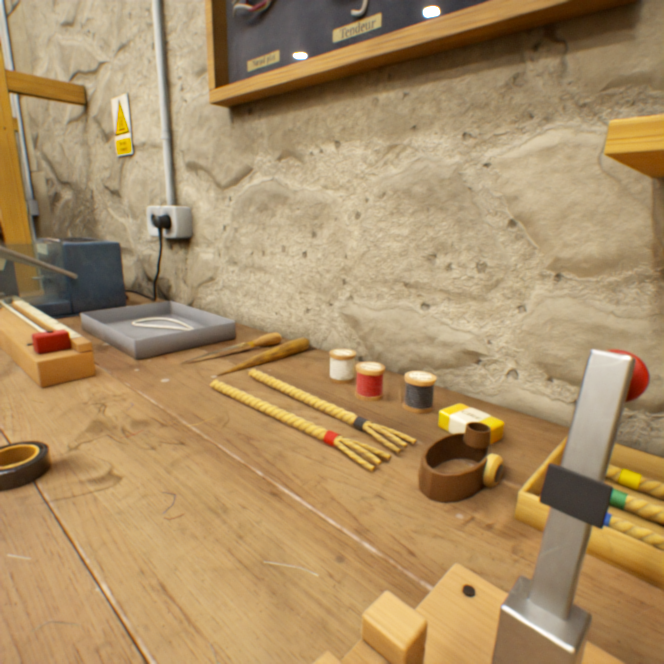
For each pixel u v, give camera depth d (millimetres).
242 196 989
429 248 682
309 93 796
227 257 1074
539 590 182
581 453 176
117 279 1178
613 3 461
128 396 640
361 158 741
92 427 547
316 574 331
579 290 546
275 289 966
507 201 587
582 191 524
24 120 2028
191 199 1142
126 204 1425
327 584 323
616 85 484
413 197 685
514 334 613
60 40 1565
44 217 2082
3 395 633
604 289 527
